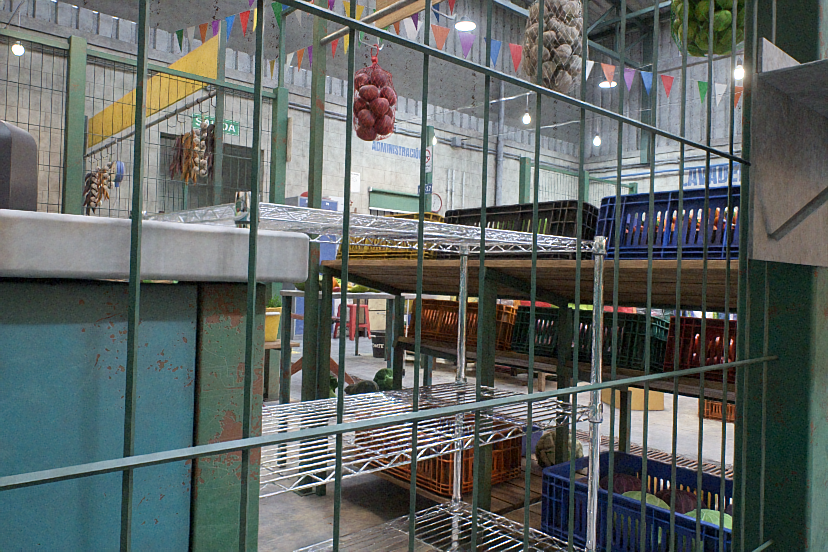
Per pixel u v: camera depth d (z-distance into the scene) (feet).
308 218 3.425
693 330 5.651
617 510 4.817
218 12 24.879
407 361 20.154
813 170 2.070
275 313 12.112
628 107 39.024
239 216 2.663
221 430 1.161
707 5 4.247
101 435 1.032
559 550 4.643
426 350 8.809
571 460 1.443
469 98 34.277
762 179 1.787
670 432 11.568
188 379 1.126
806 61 2.189
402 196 30.977
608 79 20.992
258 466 1.212
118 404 1.049
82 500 1.015
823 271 2.200
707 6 4.247
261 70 0.915
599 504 4.937
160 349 1.093
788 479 2.192
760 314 2.278
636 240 4.752
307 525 6.782
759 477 2.264
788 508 2.190
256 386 1.207
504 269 5.592
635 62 36.344
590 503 4.605
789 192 1.928
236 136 25.268
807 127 2.027
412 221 3.364
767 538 2.238
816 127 2.084
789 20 2.234
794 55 2.218
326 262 7.659
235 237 1.123
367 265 7.012
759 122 1.768
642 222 5.053
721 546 1.975
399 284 8.026
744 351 2.315
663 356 6.190
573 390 1.413
